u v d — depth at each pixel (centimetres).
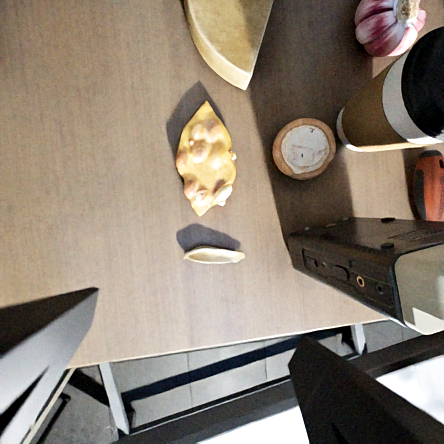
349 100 24.7
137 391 110.6
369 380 5.6
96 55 23.7
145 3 24.1
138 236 24.7
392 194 27.9
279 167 24.8
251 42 22.4
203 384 114.1
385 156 27.6
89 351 24.4
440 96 16.5
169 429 32.9
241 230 25.9
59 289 23.9
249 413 32.5
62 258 23.9
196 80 24.9
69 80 23.5
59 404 106.8
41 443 88.4
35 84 23.1
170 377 112.2
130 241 24.6
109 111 24.0
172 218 25.0
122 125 24.2
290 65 26.0
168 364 111.9
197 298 25.6
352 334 110.5
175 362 112.2
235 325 26.1
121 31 23.9
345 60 26.7
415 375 33.2
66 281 24.0
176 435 31.8
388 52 24.6
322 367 6.3
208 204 24.7
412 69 16.9
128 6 23.9
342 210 27.2
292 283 26.8
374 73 27.2
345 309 27.6
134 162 24.4
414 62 16.9
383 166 27.6
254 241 26.1
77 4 23.4
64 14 23.2
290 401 32.3
